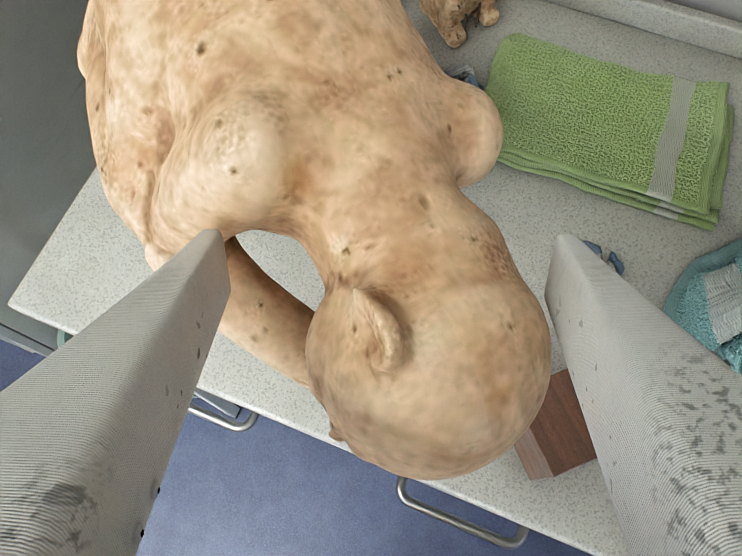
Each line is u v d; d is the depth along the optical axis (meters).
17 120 0.973
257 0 0.110
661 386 0.074
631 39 0.665
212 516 1.328
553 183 0.601
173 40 0.115
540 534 1.312
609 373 0.083
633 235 0.580
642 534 0.072
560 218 0.587
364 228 0.107
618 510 0.080
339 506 1.334
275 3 0.110
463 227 0.107
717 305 0.507
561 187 0.599
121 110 0.125
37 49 0.960
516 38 0.632
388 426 0.098
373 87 0.113
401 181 0.108
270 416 0.522
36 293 0.561
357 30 0.114
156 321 0.087
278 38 0.108
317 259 0.117
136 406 0.076
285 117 0.103
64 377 0.076
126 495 0.073
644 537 0.071
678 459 0.065
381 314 0.092
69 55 1.030
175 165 0.113
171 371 0.088
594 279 0.096
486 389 0.096
